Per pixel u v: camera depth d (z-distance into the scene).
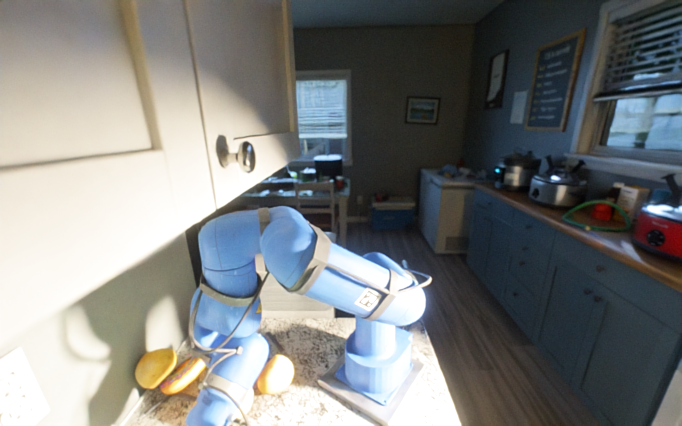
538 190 1.893
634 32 1.665
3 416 0.357
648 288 1.129
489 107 3.316
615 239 1.356
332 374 0.637
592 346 1.394
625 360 1.234
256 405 0.583
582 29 1.966
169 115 0.193
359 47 3.793
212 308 0.449
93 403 0.492
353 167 4.286
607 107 1.894
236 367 0.475
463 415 1.504
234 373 0.470
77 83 0.136
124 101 0.164
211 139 0.251
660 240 1.143
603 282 1.330
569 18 2.108
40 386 0.409
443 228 3.217
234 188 0.301
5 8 0.107
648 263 1.124
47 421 0.418
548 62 2.316
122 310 0.557
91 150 0.143
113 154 0.156
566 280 1.572
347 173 4.316
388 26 3.710
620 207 1.593
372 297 0.404
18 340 0.383
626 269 1.218
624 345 1.238
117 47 0.160
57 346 0.434
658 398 1.114
